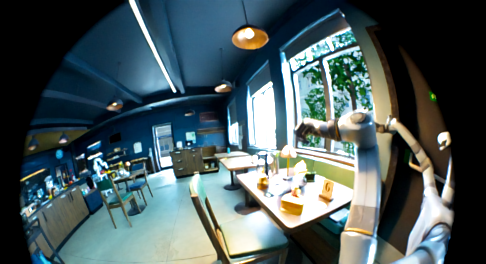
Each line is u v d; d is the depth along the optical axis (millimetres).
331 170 935
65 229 738
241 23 787
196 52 1461
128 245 1128
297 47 820
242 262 616
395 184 479
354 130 170
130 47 630
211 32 956
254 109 2700
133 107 2815
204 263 1021
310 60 850
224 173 3987
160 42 865
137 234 1349
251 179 880
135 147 4574
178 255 1097
